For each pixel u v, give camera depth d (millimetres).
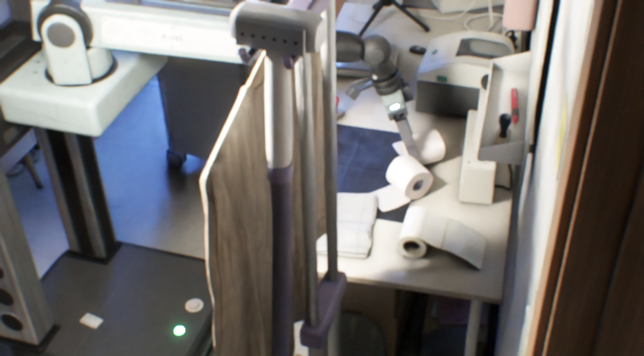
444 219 1830
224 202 1069
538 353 860
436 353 2519
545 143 1269
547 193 1087
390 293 2325
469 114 2127
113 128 3520
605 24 628
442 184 1997
